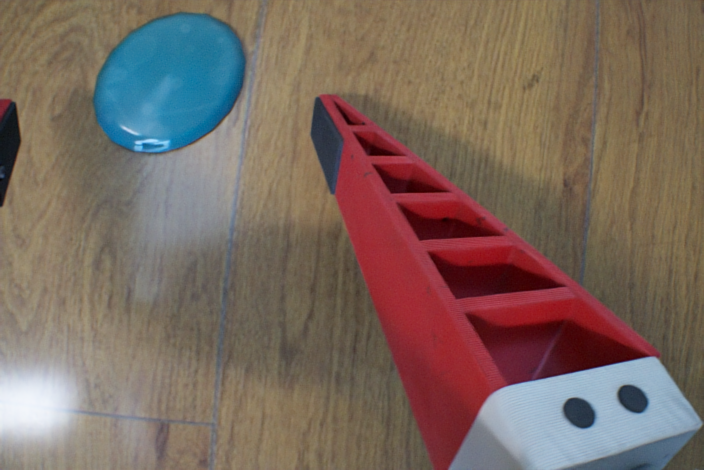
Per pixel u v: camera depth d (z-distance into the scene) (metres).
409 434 0.167
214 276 0.153
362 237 0.113
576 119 0.183
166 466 0.149
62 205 0.142
